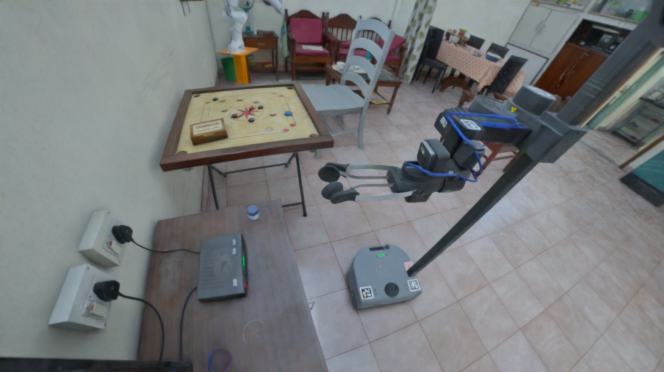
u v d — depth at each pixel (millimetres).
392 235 1403
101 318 333
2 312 210
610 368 917
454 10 3126
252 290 574
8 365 115
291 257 656
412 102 2933
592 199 2003
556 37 3092
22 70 275
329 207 1499
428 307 1105
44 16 315
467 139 339
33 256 263
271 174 1645
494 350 967
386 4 2823
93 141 430
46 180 304
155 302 508
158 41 854
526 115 426
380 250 1141
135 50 651
